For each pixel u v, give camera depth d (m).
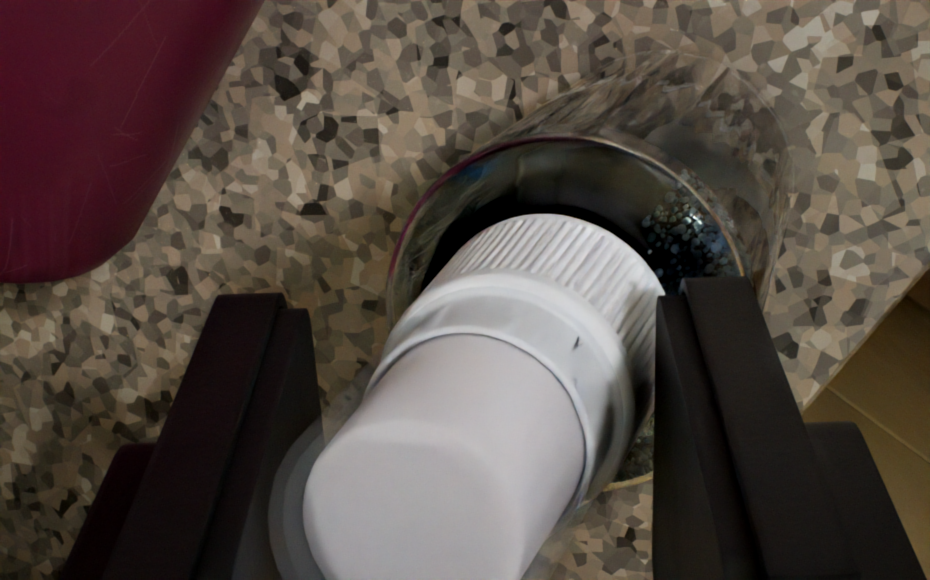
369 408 0.090
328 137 0.207
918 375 0.866
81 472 0.240
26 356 0.236
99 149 0.160
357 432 0.087
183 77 0.162
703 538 0.085
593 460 0.100
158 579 0.076
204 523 0.080
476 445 0.086
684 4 0.186
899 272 0.188
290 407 0.099
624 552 0.213
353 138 0.206
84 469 0.239
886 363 0.847
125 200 0.171
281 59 0.206
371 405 0.091
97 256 0.175
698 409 0.091
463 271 0.110
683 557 0.096
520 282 0.106
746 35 0.185
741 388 0.091
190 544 0.078
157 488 0.084
